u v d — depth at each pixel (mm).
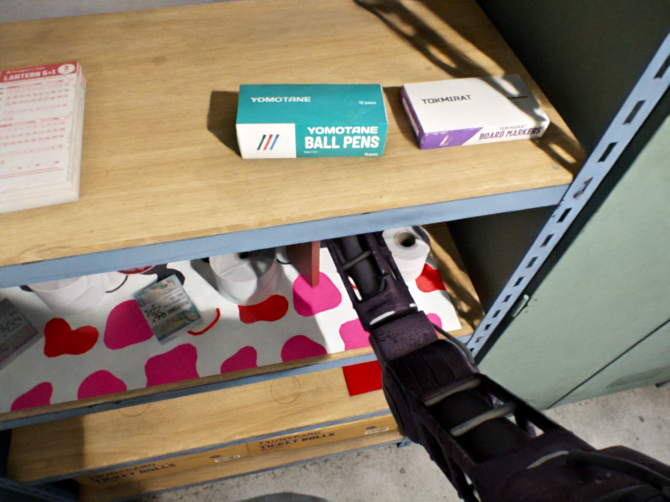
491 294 862
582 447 275
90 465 1022
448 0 693
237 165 490
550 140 528
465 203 495
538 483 239
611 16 489
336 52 608
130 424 1073
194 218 449
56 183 435
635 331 1020
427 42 629
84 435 1056
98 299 812
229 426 1079
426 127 497
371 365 1169
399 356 490
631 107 422
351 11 666
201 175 480
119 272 853
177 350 774
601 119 528
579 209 549
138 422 1077
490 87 540
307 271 821
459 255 902
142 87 556
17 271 434
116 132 512
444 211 499
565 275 695
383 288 521
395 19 658
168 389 744
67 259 435
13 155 448
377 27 645
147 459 1045
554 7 573
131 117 526
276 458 1400
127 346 775
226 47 607
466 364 457
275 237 475
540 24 604
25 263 429
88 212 449
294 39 622
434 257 898
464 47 625
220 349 778
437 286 860
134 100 543
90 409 741
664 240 669
